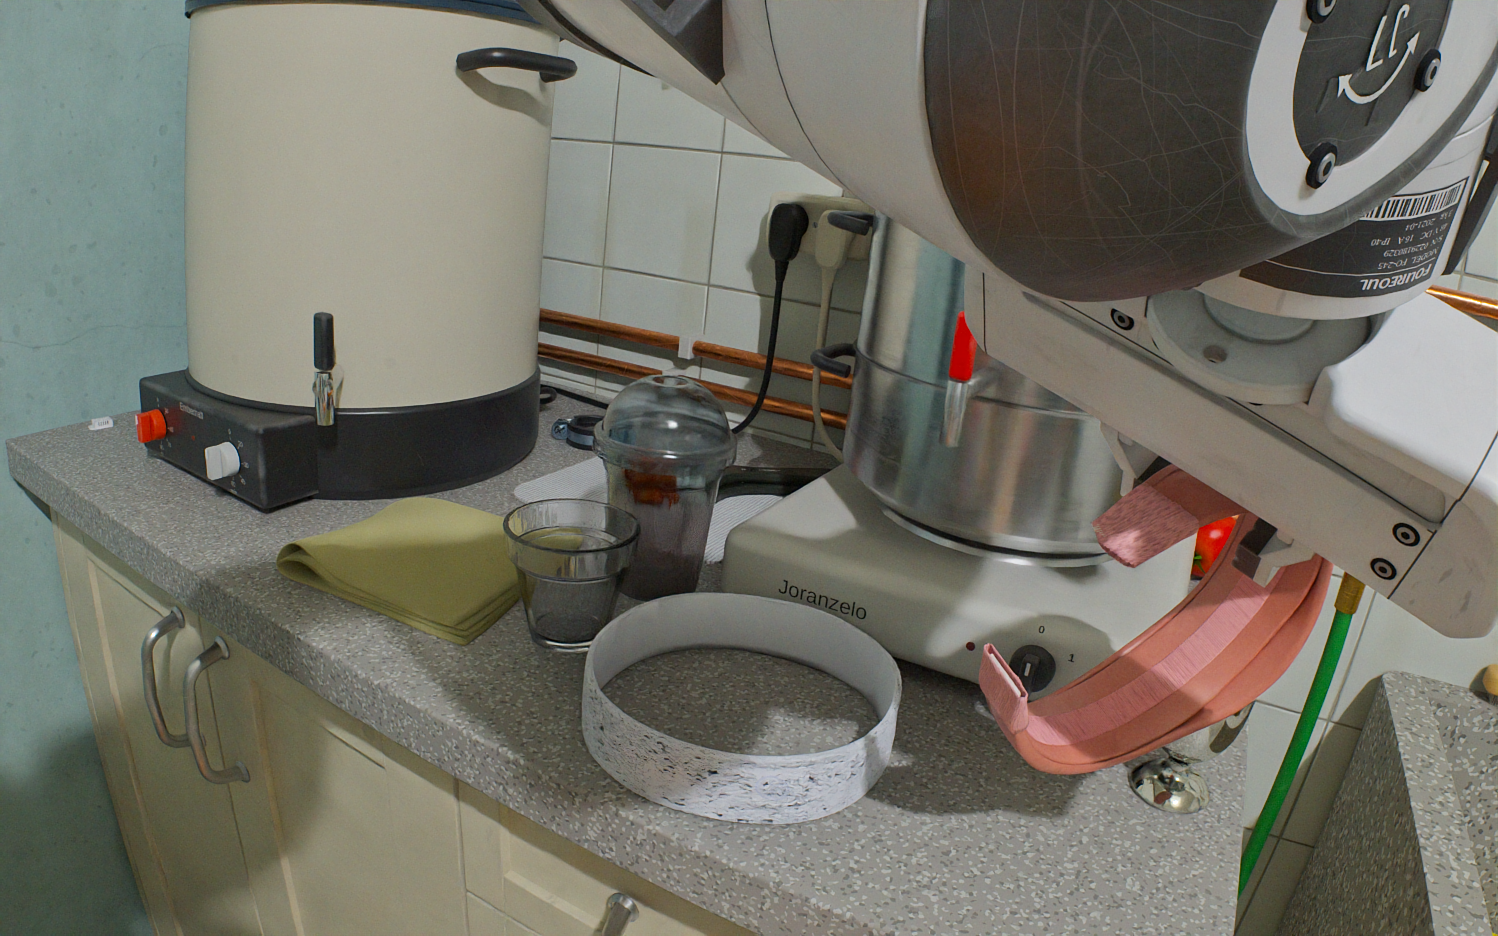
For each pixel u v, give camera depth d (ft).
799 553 1.970
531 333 2.862
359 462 2.440
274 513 2.339
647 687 1.803
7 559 2.656
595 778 1.509
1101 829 1.490
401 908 2.157
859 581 1.906
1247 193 0.290
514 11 2.342
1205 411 0.842
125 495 2.298
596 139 3.597
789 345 3.392
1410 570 0.734
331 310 2.307
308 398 2.363
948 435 1.641
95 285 2.783
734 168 3.344
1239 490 0.868
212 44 2.139
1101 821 1.512
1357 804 2.395
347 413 2.391
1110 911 1.295
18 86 2.344
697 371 3.601
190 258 2.384
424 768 1.895
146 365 3.037
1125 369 0.901
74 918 3.013
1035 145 0.282
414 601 1.961
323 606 1.920
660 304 3.616
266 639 1.865
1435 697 2.430
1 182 2.384
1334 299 0.585
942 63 0.271
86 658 2.855
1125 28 0.248
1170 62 0.253
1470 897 1.577
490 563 2.191
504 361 2.707
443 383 2.527
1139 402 0.914
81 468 2.424
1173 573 2.032
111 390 2.927
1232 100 0.260
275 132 2.151
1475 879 1.632
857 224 2.208
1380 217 0.526
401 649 1.807
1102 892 1.336
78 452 2.537
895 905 1.291
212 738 2.421
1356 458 0.728
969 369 1.605
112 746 2.932
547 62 2.342
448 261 2.431
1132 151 0.278
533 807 1.541
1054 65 0.260
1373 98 0.294
